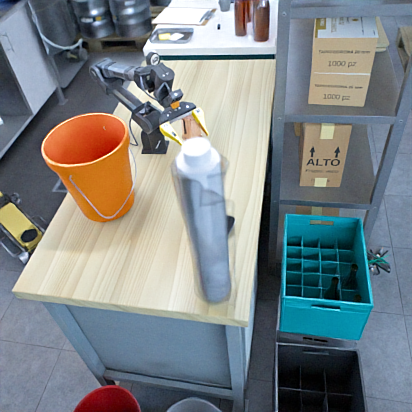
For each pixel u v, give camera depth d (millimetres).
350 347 1575
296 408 1656
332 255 1714
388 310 1919
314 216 1659
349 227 1669
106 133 1327
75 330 1409
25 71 3009
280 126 1461
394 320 1882
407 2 1109
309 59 1678
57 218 1373
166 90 1301
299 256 1758
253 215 1287
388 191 2445
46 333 2029
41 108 3571
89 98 3602
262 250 2241
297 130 1985
